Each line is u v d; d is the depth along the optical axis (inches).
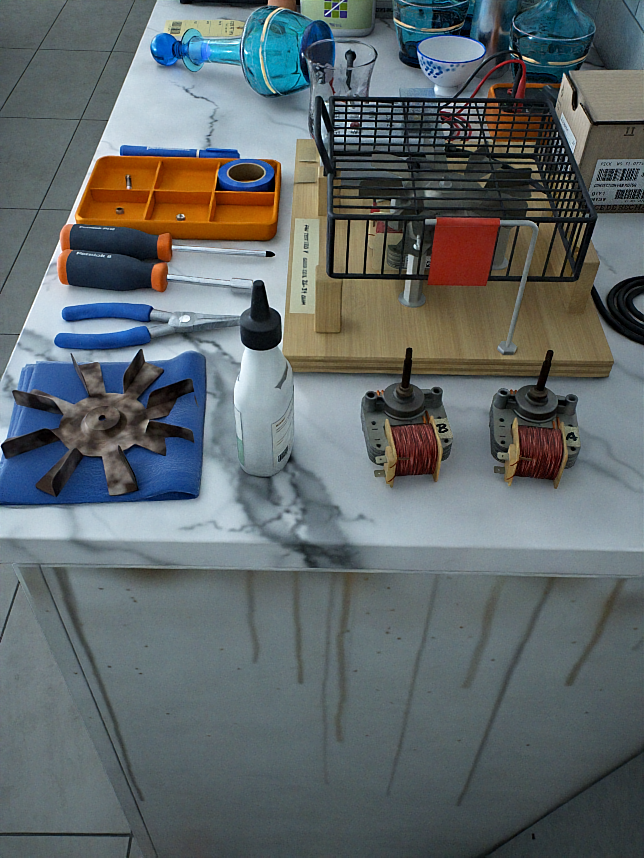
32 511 22.56
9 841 50.45
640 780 30.13
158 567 22.84
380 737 30.93
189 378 25.05
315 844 40.11
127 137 37.67
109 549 22.27
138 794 35.57
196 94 40.88
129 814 37.55
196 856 41.71
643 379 26.60
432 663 26.65
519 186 27.46
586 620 24.51
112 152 36.68
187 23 47.11
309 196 32.51
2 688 57.22
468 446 24.44
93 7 146.49
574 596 23.56
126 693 28.56
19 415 24.87
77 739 54.76
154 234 31.64
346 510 22.69
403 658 26.44
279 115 39.43
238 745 31.68
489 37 40.76
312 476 23.55
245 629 25.26
